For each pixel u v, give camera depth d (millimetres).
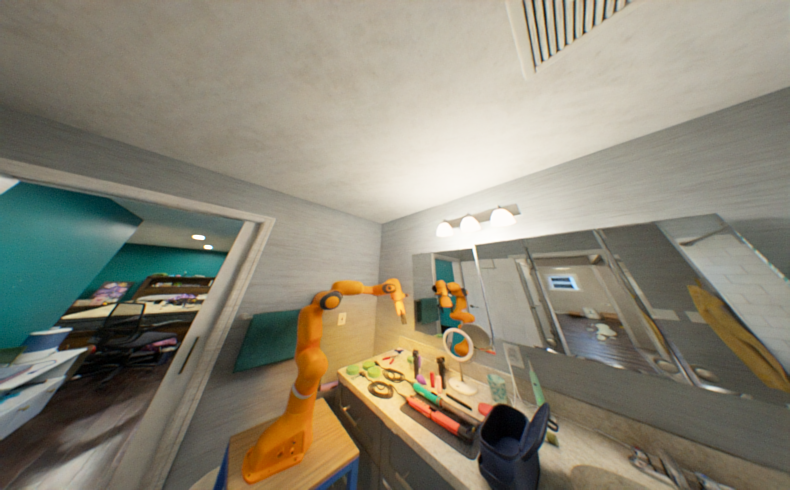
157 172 954
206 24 469
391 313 1489
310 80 596
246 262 1084
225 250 4795
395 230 1865
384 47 506
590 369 660
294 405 639
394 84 601
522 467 418
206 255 4786
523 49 489
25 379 1078
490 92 617
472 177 1123
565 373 700
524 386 756
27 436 1192
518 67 544
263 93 642
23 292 1267
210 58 543
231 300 981
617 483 464
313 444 627
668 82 572
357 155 952
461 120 728
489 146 863
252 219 1183
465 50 507
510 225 1046
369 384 823
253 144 893
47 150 749
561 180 940
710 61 516
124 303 1998
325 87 616
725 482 442
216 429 813
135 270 3922
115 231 1849
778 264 494
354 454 595
